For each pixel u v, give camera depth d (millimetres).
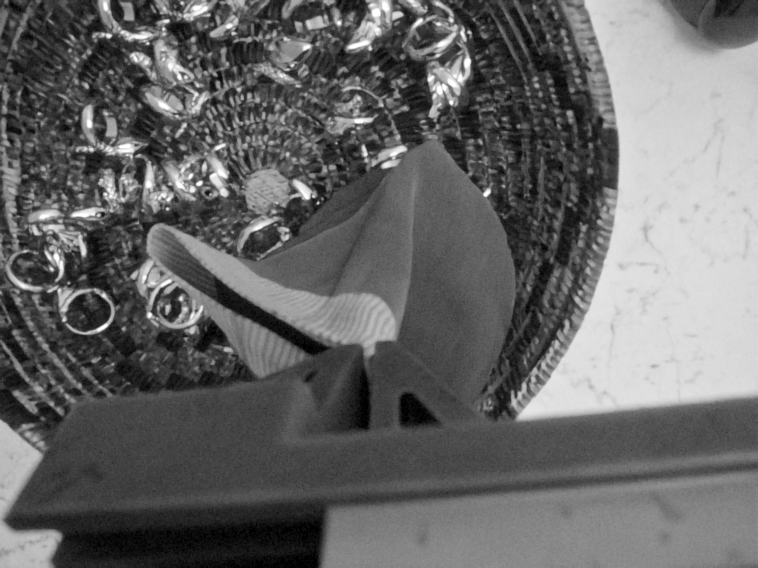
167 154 211
